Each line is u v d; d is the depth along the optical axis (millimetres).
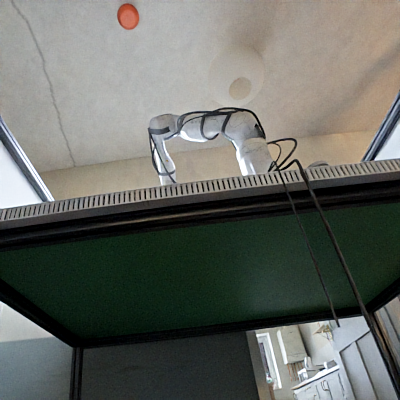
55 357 1678
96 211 686
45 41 1670
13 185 1175
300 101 2148
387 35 1783
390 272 1179
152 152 1208
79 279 996
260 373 1522
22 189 1243
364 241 944
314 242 923
